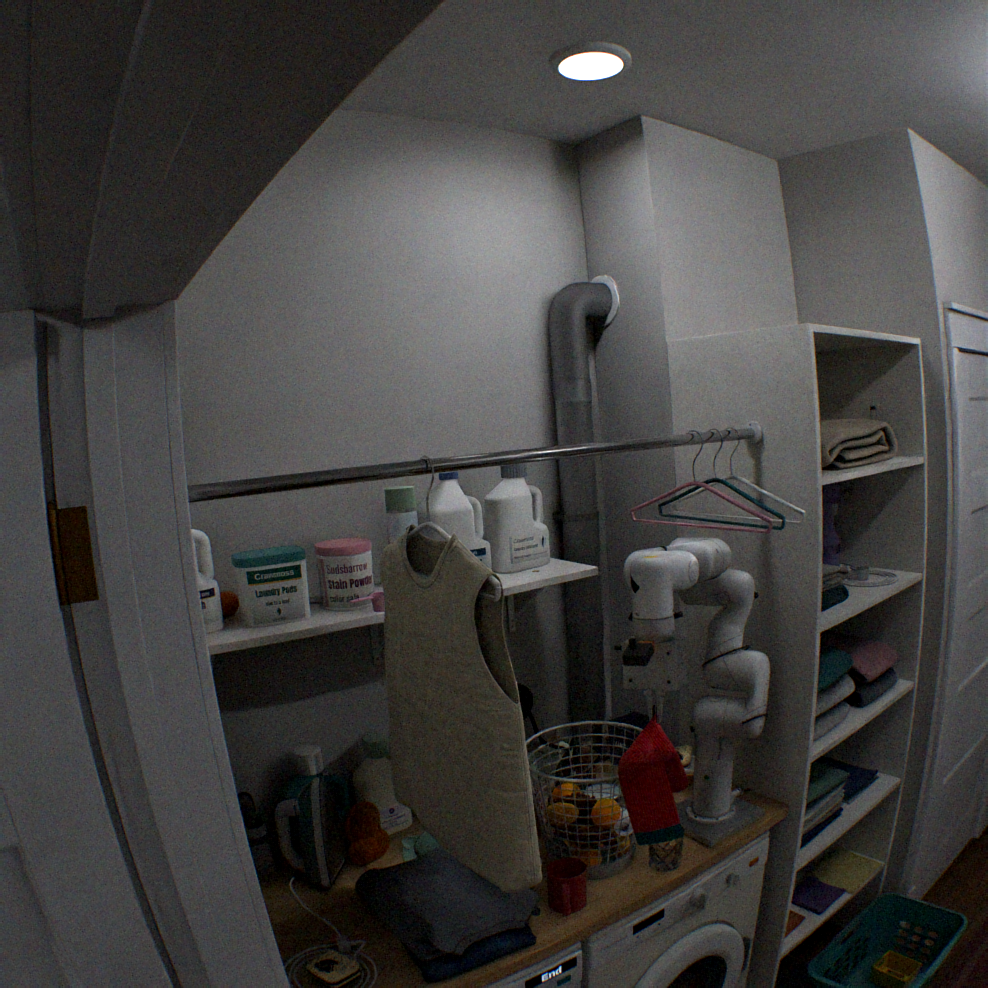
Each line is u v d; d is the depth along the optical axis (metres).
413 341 1.805
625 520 2.088
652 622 1.264
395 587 1.303
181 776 0.676
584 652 2.032
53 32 0.166
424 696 1.258
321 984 1.122
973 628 2.070
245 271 1.565
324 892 1.443
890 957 1.830
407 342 1.796
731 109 1.743
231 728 1.591
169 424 0.669
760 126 1.856
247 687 1.612
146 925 0.611
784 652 1.645
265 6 0.187
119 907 0.595
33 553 0.560
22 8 0.151
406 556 1.257
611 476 2.118
